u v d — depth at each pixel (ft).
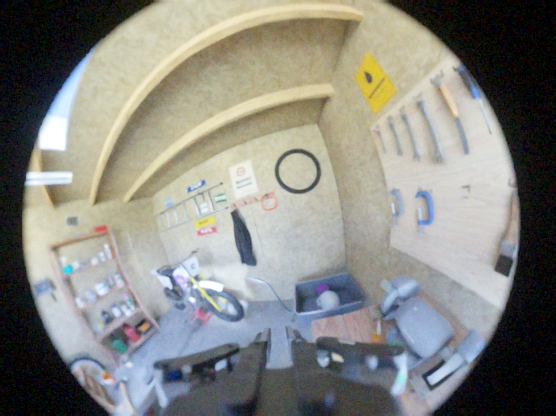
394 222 1.500
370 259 2.617
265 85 1.817
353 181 2.855
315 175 4.192
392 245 1.651
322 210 4.379
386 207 1.771
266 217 4.793
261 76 1.539
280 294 5.355
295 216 4.596
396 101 0.682
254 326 4.025
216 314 4.268
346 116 1.968
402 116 0.694
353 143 2.217
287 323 3.903
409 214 1.164
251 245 5.043
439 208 0.633
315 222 4.505
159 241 6.151
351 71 0.994
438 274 0.651
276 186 4.515
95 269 1.936
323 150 3.947
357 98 1.334
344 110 1.914
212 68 1.067
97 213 2.408
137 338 2.185
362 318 1.106
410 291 0.704
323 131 3.562
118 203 3.604
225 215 5.081
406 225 1.256
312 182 4.260
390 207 1.592
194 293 4.477
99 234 2.185
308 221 4.545
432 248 0.767
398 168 1.176
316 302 3.990
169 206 5.627
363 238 2.926
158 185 4.994
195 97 1.596
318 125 3.738
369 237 2.595
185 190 5.257
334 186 4.136
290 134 4.034
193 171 4.998
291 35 0.622
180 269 4.202
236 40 0.639
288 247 4.859
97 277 1.927
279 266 5.079
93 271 1.814
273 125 3.621
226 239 5.281
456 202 0.396
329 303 3.182
